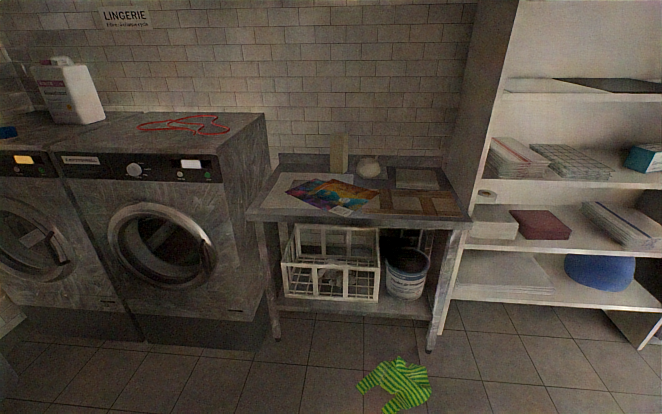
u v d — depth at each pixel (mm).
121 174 1173
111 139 1205
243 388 1508
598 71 1406
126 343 1740
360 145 1704
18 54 1638
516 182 1262
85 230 1345
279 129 1703
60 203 1279
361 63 1497
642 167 1292
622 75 1404
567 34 1348
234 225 1278
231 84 1607
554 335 1754
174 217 1201
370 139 1681
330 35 1450
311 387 1509
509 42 1022
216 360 1641
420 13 1373
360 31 1430
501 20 1085
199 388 1511
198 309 1534
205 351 1689
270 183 1538
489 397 1458
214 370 1592
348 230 1797
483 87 1225
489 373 1561
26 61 1652
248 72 1569
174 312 1564
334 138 1551
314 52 1493
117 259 1346
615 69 1395
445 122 1597
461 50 1429
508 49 1032
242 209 1359
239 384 1526
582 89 1123
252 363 1624
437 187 1443
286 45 1490
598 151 1548
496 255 1894
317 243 2074
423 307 1563
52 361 1647
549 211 1585
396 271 1522
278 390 1498
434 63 1466
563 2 1294
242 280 1399
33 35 1582
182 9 1457
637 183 1216
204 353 1679
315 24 1434
